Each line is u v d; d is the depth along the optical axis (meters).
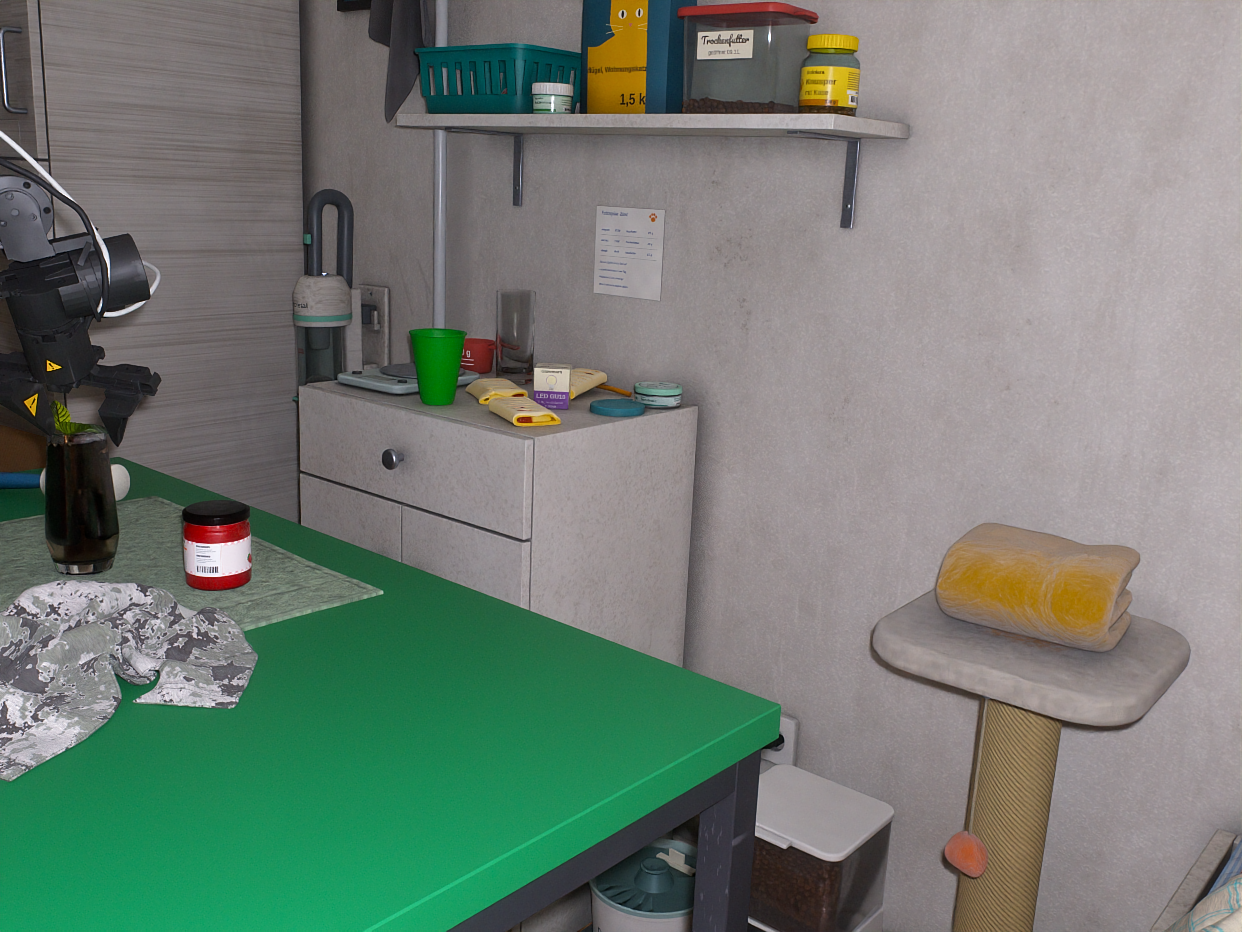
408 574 1.269
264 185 2.286
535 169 1.970
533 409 1.605
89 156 2.017
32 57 1.919
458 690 0.989
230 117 2.205
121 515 1.419
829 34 1.444
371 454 1.731
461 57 1.786
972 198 1.497
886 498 1.640
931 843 1.677
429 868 0.733
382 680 1.001
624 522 1.710
